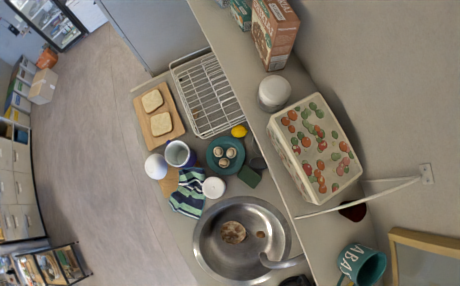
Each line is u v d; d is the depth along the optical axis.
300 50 0.402
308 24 0.320
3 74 1.397
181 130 0.876
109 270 1.569
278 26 0.272
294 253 0.772
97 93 1.961
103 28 2.195
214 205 0.825
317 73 0.383
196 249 0.789
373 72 0.226
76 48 2.169
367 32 0.196
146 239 1.645
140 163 1.785
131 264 1.591
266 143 0.392
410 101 0.175
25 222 1.253
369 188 0.341
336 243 0.347
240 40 0.441
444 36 0.079
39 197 1.739
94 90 1.973
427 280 0.137
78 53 2.138
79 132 1.879
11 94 1.479
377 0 0.144
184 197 0.808
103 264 1.582
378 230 0.331
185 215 0.822
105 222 1.679
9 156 1.285
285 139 0.316
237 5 0.395
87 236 1.646
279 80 0.350
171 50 0.874
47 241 1.539
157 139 0.872
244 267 0.876
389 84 0.204
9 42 1.207
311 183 0.301
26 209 1.368
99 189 1.747
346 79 0.299
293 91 0.411
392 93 0.205
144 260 1.602
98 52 2.095
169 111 0.895
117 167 1.785
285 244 0.781
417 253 0.180
